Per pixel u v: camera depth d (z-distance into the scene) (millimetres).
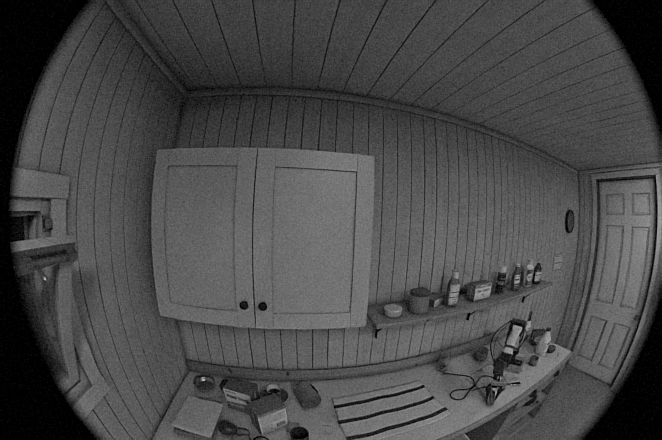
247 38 667
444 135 1305
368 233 876
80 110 300
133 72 502
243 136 1078
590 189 1583
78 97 272
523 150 1483
